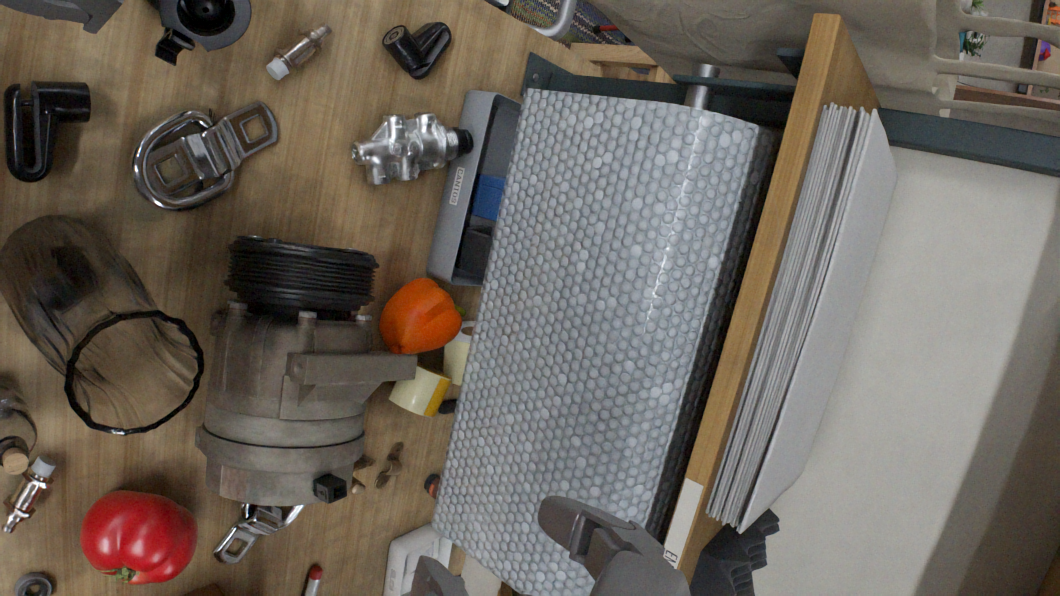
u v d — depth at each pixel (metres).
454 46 0.623
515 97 0.719
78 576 0.452
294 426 0.428
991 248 0.485
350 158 0.564
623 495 0.496
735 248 0.473
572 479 0.503
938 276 0.511
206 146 0.439
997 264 0.482
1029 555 0.457
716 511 0.416
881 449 0.538
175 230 0.454
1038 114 0.486
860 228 0.421
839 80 0.389
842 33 0.367
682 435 0.504
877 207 0.468
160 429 0.486
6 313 0.371
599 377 0.490
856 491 0.550
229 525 0.566
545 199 0.520
